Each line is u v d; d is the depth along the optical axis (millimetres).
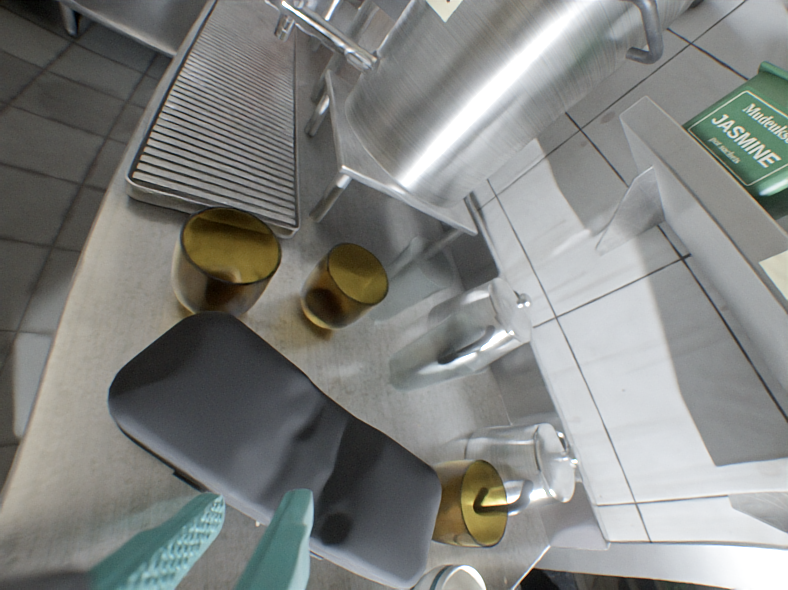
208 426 154
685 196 227
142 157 253
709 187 201
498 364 518
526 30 247
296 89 507
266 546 76
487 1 243
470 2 249
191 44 380
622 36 248
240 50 453
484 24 253
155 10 1092
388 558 181
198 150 302
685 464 323
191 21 1168
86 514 145
